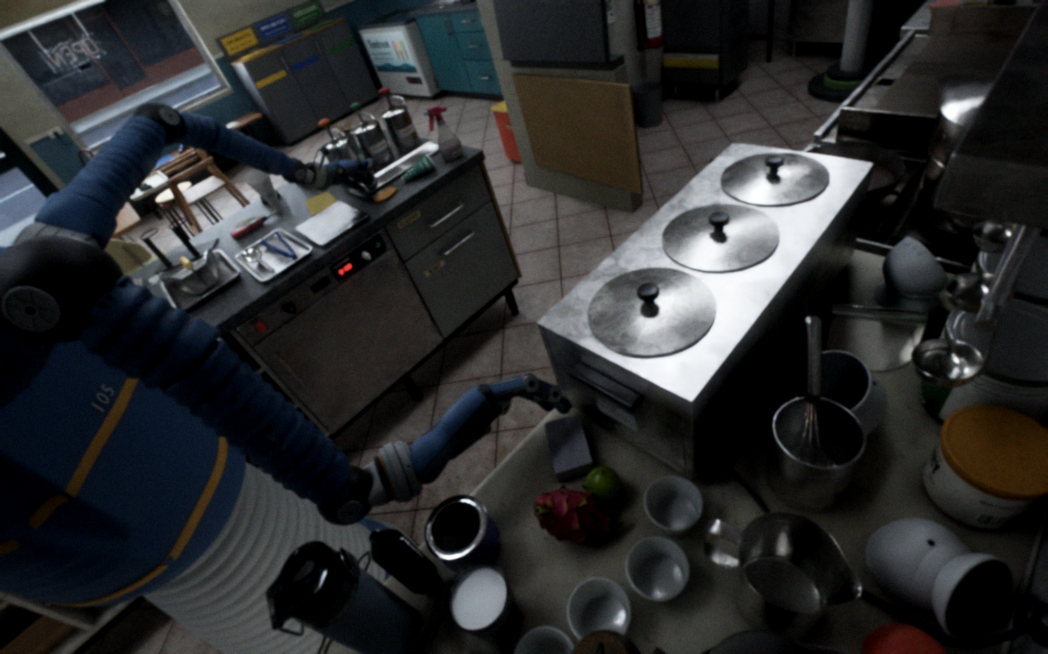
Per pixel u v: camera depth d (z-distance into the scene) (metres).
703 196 0.900
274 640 1.127
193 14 4.928
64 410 0.746
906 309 0.780
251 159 1.407
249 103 5.585
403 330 1.950
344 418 1.895
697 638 0.597
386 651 0.607
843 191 0.811
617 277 0.785
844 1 3.489
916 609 0.557
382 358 1.924
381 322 1.863
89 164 1.017
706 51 3.517
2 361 0.446
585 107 2.546
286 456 0.590
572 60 2.431
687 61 3.630
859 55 3.194
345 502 0.644
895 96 1.417
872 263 0.976
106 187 1.004
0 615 1.498
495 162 3.902
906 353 0.808
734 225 0.794
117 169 1.030
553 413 0.905
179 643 1.648
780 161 0.851
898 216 1.096
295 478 0.602
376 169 2.034
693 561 0.663
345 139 1.900
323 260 1.621
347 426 1.993
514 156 3.726
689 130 3.502
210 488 0.944
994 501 0.545
